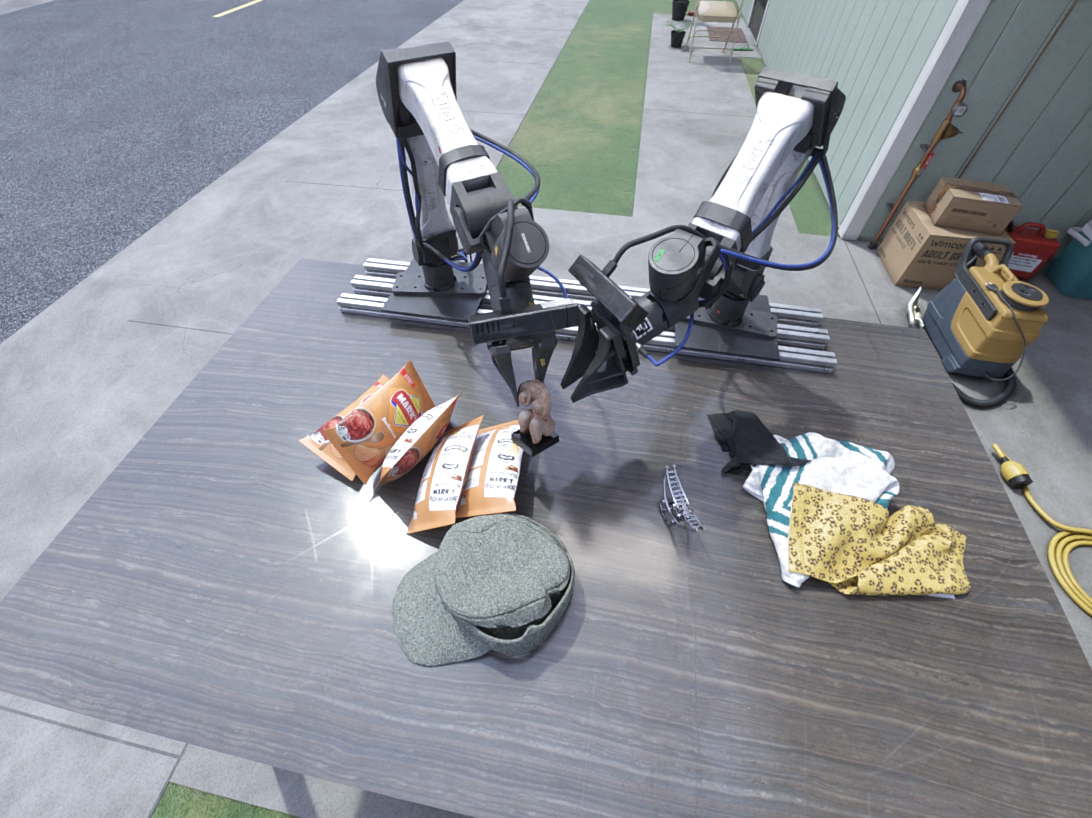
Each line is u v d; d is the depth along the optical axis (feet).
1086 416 6.148
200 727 1.731
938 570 2.060
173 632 1.942
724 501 2.347
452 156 1.870
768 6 16.687
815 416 2.697
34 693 1.790
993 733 1.721
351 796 3.657
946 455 2.526
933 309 7.042
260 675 1.845
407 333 3.138
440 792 1.618
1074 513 5.236
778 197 2.265
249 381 2.856
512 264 1.697
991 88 6.787
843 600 2.038
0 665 1.850
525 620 1.772
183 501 2.333
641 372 2.915
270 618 1.983
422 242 2.613
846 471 2.281
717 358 2.984
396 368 2.930
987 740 1.708
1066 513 5.236
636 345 1.936
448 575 1.804
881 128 8.018
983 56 6.530
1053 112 6.856
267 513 2.295
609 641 1.934
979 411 6.196
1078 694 1.799
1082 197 7.637
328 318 3.235
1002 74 6.639
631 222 9.241
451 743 1.709
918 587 2.011
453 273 3.203
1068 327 7.313
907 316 7.450
